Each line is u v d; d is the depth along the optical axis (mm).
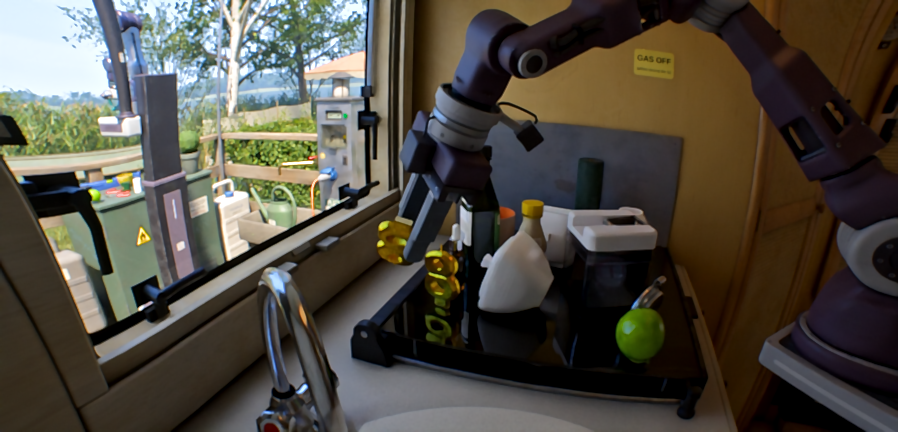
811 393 338
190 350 367
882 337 308
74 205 275
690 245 835
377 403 454
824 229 1113
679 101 766
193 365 370
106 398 277
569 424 400
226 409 395
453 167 402
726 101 733
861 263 313
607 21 346
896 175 297
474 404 463
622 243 548
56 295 243
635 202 844
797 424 1251
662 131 793
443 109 411
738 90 718
